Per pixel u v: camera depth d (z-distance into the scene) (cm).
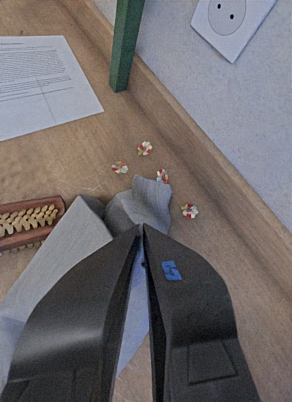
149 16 31.8
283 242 24.8
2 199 23.5
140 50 37.0
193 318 5.2
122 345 19.0
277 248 26.0
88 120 33.7
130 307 20.4
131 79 38.5
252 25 19.7
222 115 28.0
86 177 28.1
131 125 36.3
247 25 20.1
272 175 25.3
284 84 20.3
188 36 27.4
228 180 28.3
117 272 6.5
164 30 30.4
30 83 33.9
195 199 32.1
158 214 26.0
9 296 15.9
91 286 5.8
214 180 30.6
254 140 25.5
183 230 28.5
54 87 35.2
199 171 32.7
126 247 8.5
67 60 40.2
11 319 16.6
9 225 19.0
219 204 31.9
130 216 13.4
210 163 29.9
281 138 22.7
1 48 36.2
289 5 17.7
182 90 32.3
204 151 29.9
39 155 27.6
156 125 37.7
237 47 21.8
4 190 24.0
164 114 34.3
